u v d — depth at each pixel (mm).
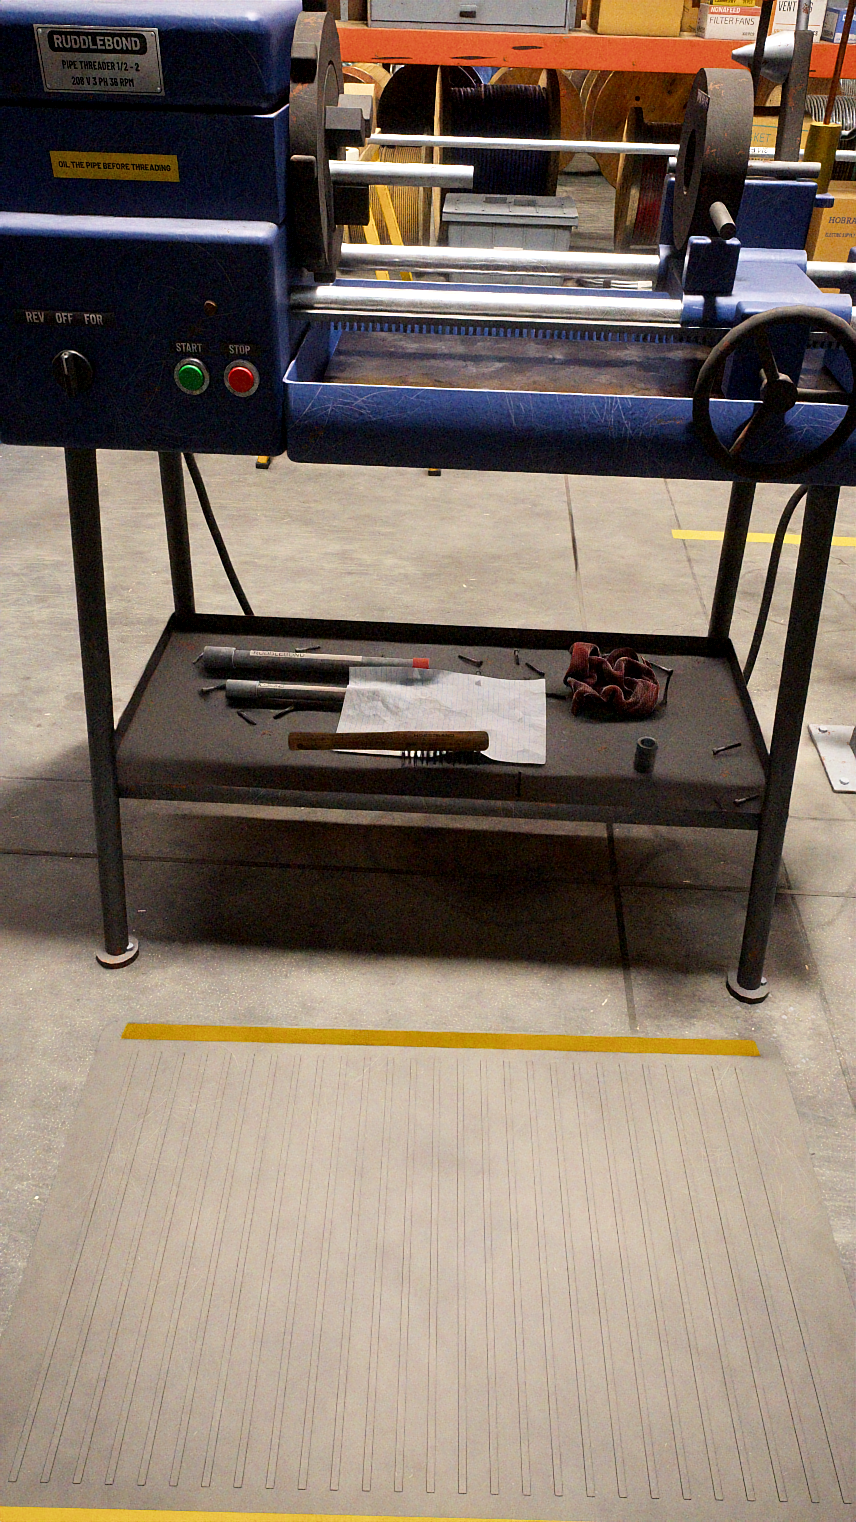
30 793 1801
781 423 1058
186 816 1764
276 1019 1437
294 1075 1351
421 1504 984
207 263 1002
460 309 1098
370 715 1535
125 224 996
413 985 1490
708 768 1469
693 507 2793
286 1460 1010
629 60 3916
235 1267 1155
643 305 1091
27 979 1482
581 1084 1352
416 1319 1116
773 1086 1363
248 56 943
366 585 2411
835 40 3875
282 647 1692
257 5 963
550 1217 1209
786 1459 1021
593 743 1508
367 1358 1084
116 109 979
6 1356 1085
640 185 4646
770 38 1179
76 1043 1398
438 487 2855
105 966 1501
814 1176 1270
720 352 985
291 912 1596
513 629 1706
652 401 1051
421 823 1765
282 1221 1198
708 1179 1252
